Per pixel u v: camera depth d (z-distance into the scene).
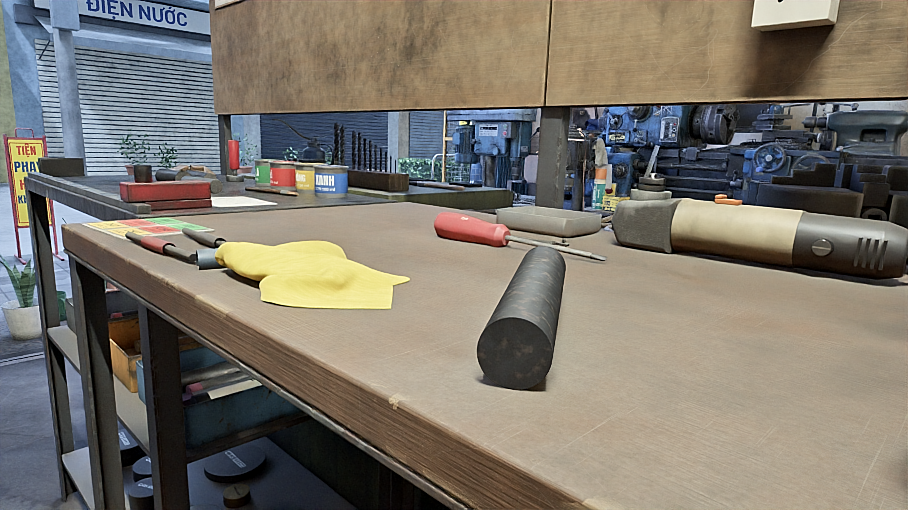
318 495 1.357
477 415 0.235
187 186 0.850
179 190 0.843
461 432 0.222
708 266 0.561
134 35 10.577
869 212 0.713
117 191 1.071
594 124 4.464
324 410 0.291
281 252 0.431
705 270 0.541
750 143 3.206
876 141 2.742
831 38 0.580
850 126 2.765
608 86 0.760
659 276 0.508
